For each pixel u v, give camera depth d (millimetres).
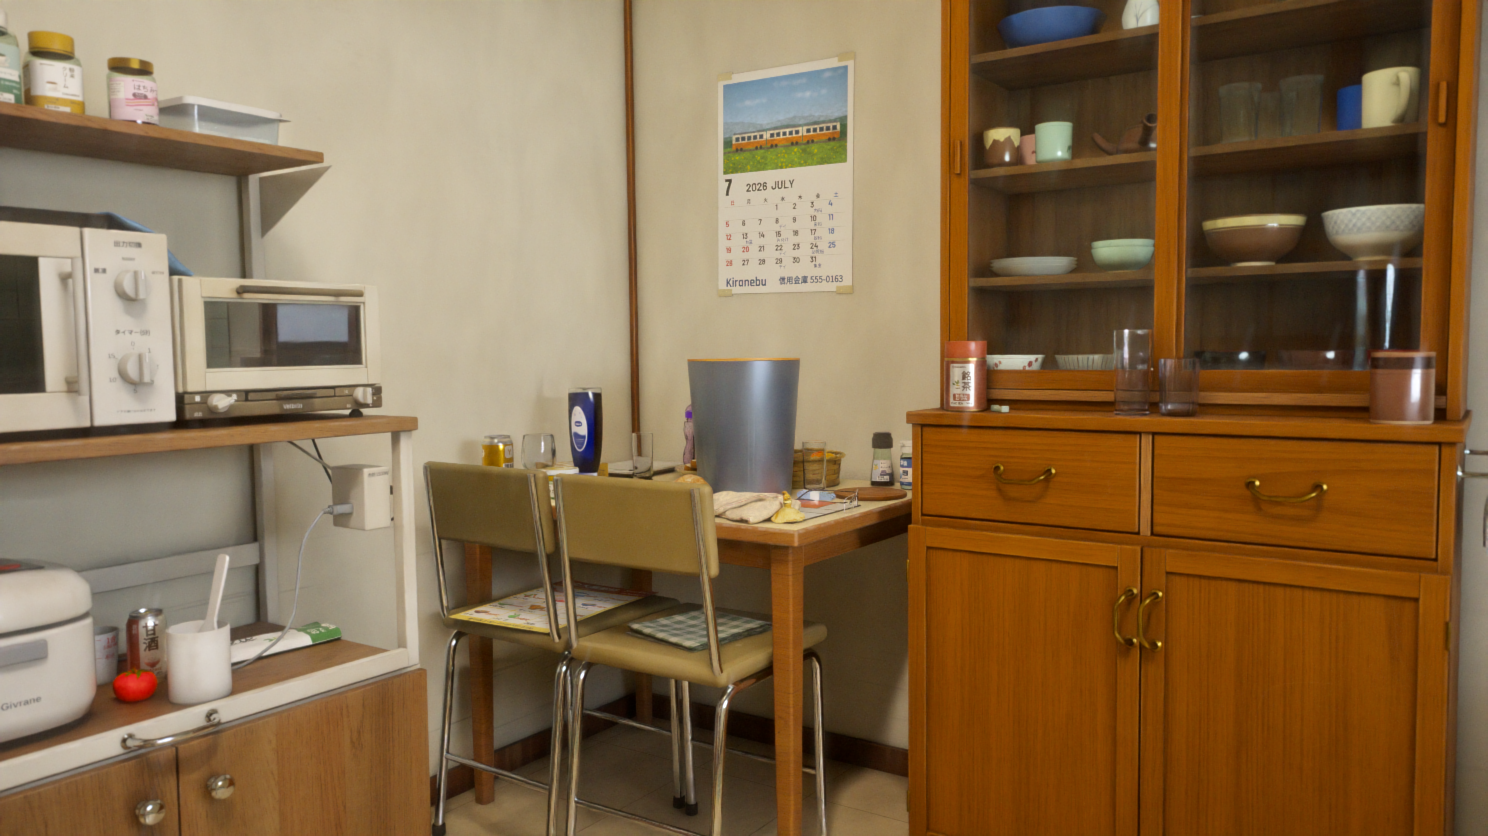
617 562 2056
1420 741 1664
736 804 2562
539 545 2176
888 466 2553
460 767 2638
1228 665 1818
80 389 1476
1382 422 1709
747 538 2042
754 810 2528
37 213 1512
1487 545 1706
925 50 2576
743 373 2296
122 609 1994
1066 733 1982
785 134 2806
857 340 2727
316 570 2317
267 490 2168
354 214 2367
